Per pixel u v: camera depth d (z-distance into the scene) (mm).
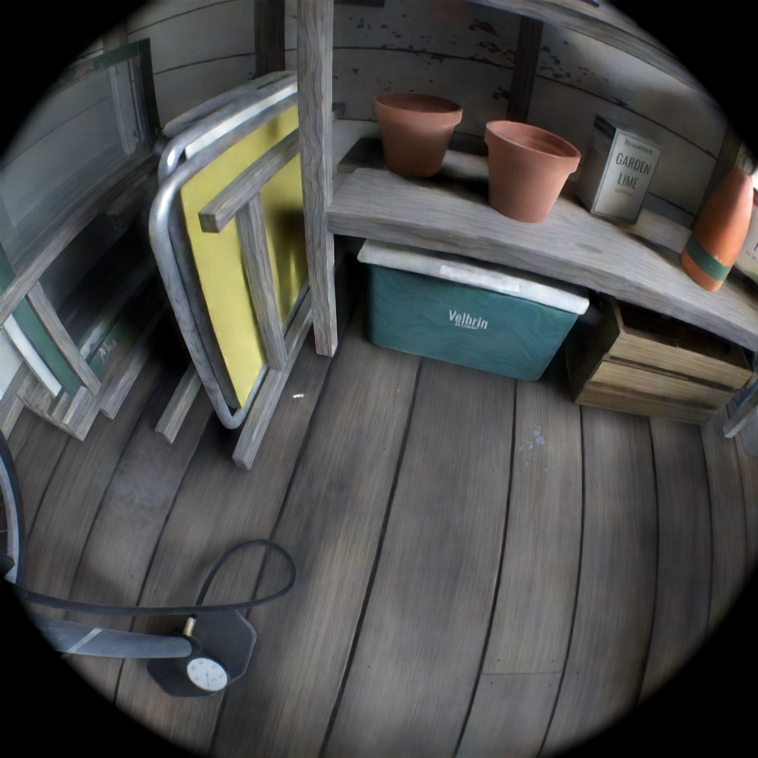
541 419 786
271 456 715
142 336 821
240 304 613
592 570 580
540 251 545
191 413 758
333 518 649
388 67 715
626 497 670
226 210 431
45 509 570
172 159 349
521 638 511
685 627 457
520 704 426
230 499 656
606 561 589
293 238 776
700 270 526
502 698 438
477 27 582
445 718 420
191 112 420
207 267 478
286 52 707
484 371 858
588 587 560
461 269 658
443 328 787
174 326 904
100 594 492
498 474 709
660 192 748
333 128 875
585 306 634
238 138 425
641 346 629
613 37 259
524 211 570
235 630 495
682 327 904
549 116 715
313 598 558
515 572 590
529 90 614
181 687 405
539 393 827
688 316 543
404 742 390
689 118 545
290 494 671
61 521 564
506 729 394
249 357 705
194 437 725
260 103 489
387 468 712
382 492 683
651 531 616
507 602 556
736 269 588
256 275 587
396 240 606
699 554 562
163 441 713
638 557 585
